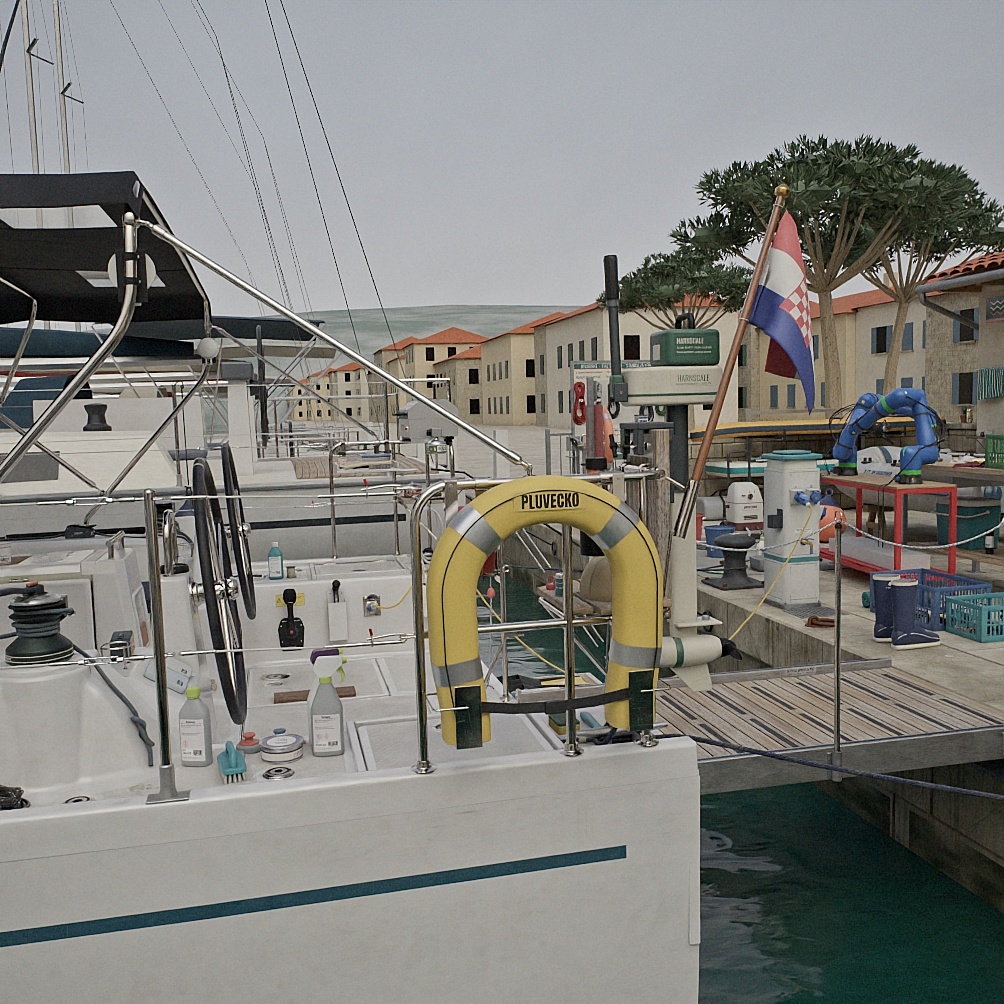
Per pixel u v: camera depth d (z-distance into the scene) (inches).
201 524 110.98
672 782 98.66
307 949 91.20
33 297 190.57
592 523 89.46
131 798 87.68
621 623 91.76
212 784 95.75
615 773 97.10
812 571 249.66
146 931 87.41
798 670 188.40
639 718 91.54
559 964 97.92
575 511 88.95
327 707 102.12
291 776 97.36
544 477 88.92
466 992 95.80
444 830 93.21
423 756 92.88
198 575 181.60
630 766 97.46
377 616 213.93
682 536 99.90
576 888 97.31
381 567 222.60
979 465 258.86
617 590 92.25
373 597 212.86
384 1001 93.78
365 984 93.06
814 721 161.40
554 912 97.04
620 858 98.11
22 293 190.76
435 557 87.92
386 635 91.30
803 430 436.98
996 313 441.07
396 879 92.53
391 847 92.09
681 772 98.85
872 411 271.68
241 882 88.93
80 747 96.98
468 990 95.82
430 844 93.01
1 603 142.03
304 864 90.20
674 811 99.05
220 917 88.80
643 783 97.87
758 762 142.27
